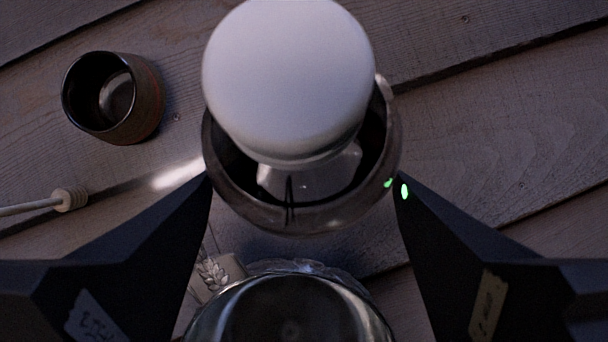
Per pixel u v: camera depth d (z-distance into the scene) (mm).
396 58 282
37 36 276
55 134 281
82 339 59
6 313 50
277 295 292
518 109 286
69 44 277
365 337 286
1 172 283
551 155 289
